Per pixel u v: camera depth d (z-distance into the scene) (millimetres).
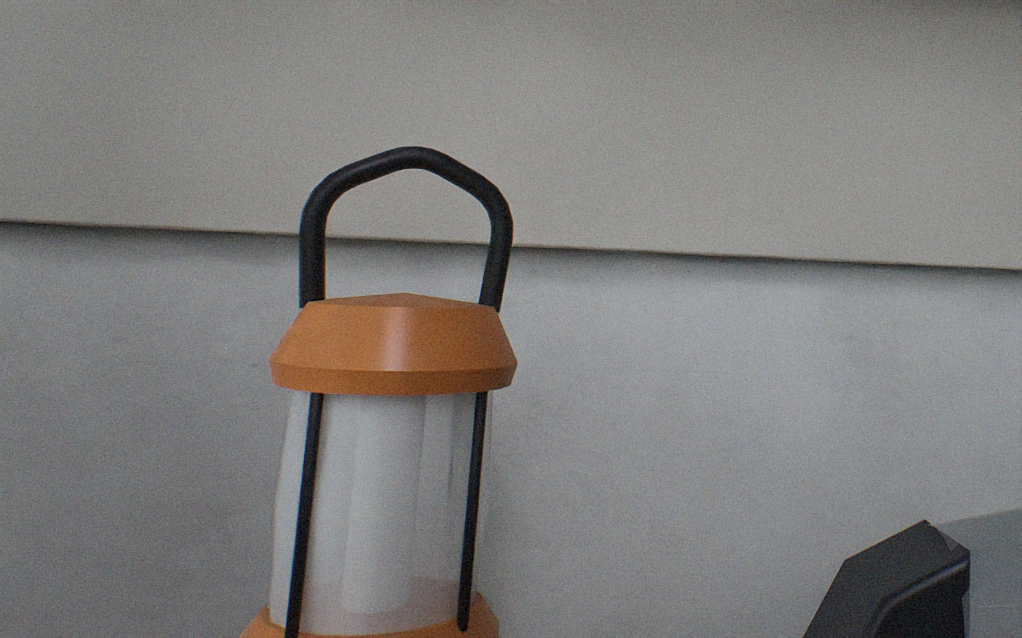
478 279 509
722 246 523
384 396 357
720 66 534
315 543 348
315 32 489
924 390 556
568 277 519
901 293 559
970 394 562
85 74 464
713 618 516
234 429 476
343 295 493
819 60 547
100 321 468
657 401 522
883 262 543
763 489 530
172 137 469
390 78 495
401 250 502
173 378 472
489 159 501
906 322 558
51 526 455
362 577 348
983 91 567
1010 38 574
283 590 352
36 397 459
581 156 512
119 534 460
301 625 347
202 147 472
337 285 493
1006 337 570
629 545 511
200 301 479
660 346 526
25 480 454
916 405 554
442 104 499
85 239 471
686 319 530
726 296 536
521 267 514
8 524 451
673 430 522
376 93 492
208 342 477
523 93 508
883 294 557
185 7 477
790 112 540
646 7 528
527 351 510
